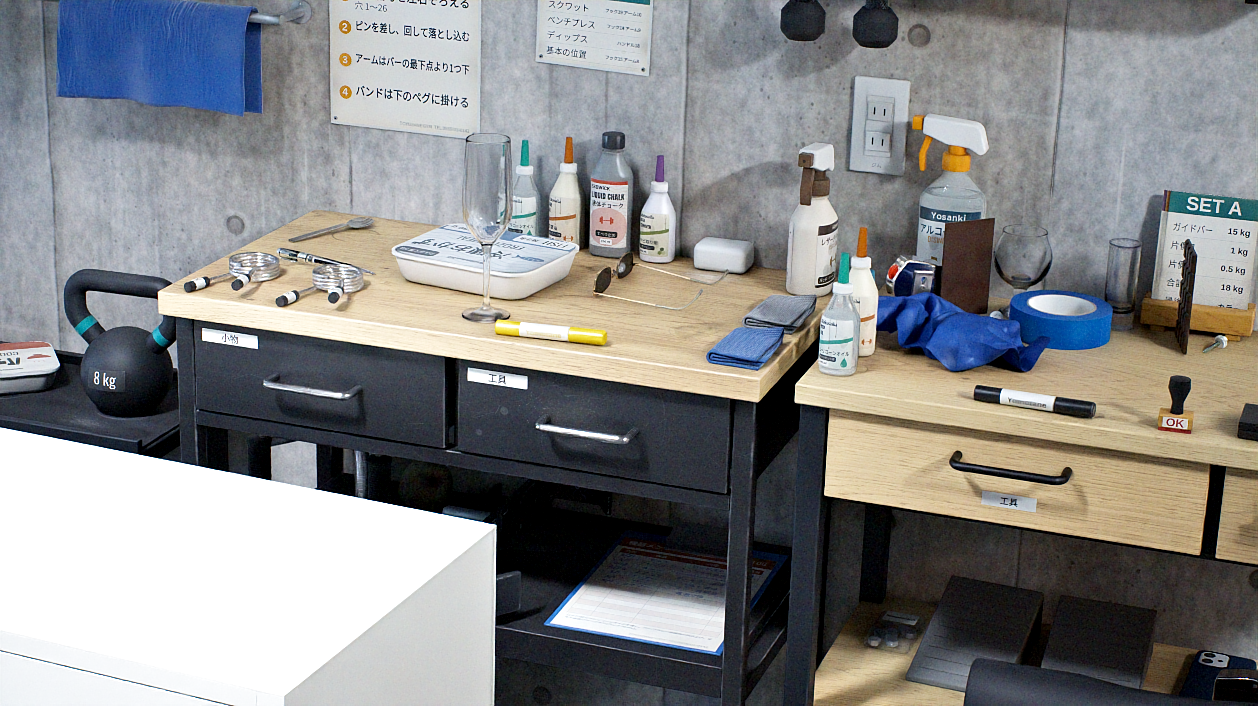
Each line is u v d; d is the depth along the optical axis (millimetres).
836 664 2867
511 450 2746
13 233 3381
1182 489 2480
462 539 2511
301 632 2284
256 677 2190
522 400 2721
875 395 2552
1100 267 2854
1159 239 2797
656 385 2636
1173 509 2490
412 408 2774
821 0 2872
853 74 2887
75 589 2361
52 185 3333
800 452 2614
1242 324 2756
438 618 2451
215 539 2490
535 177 3074
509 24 3022
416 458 2798
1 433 2766
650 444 2682
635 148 3014
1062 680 2642
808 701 2708
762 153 2958
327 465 3283
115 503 2575
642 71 2975
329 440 2832
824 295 2891
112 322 3369
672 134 2991
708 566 3027
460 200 3121
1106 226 2837
